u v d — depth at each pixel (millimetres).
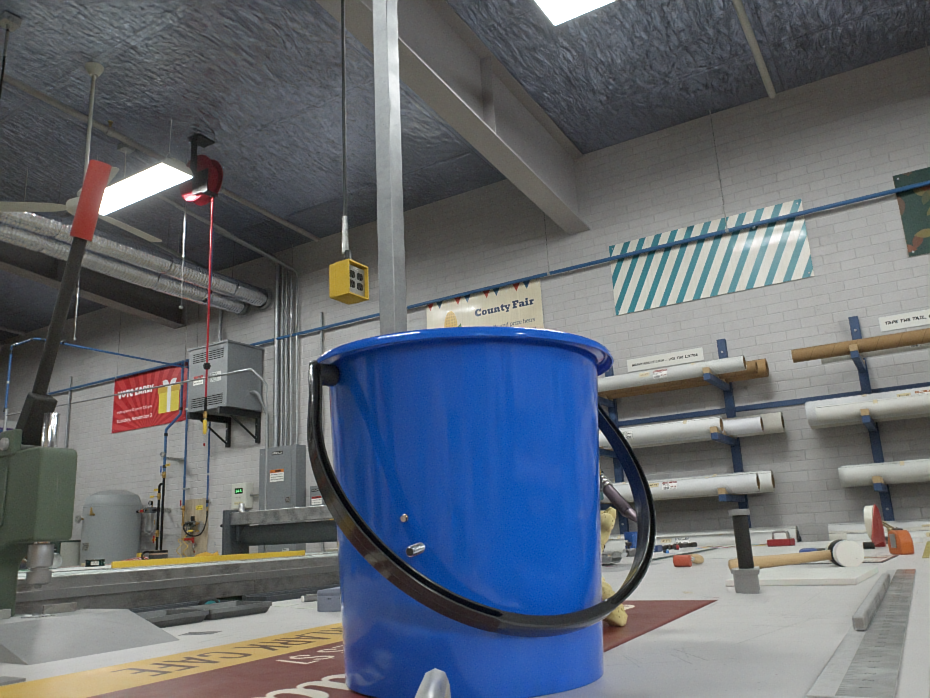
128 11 4814
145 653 874
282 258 8332
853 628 754
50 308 9958
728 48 5265
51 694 635
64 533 1021
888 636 690
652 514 664
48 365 1088
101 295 8107
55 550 8308
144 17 4868
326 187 7035
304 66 5371
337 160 6586
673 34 5119
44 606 1031
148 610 2587
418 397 573
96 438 9540
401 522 563
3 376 11019
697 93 5756
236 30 5004
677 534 5372
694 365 5155
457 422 565
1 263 7286
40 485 1005
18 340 10978
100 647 909
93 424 9628
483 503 554
